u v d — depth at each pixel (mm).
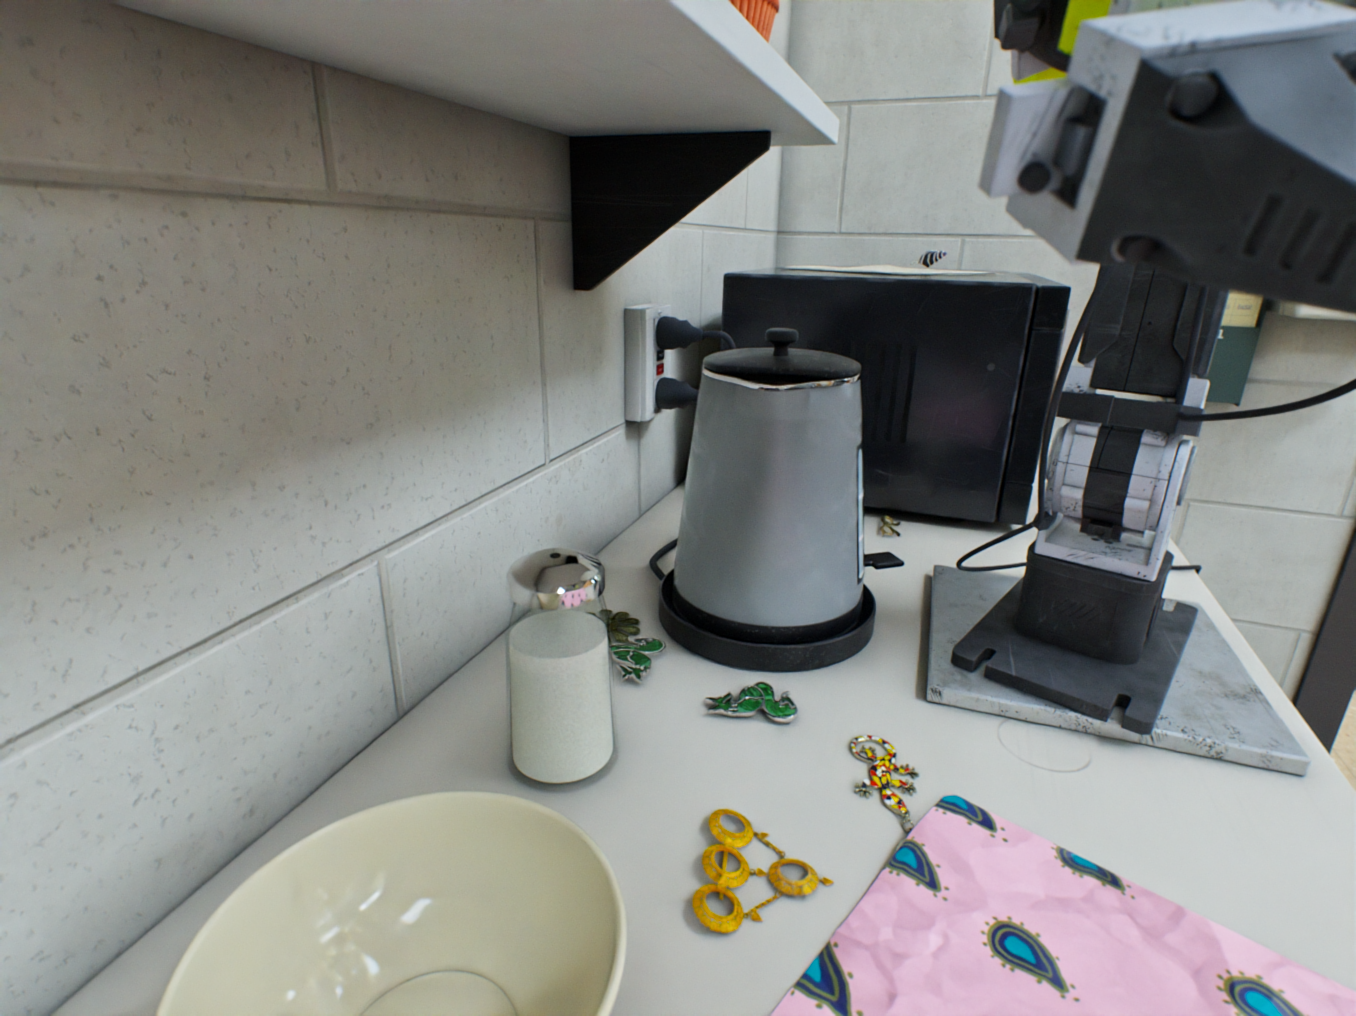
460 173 469
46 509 272
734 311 830
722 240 1003
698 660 554
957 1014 300
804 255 1290
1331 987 314
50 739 284
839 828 397
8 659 267
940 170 1178
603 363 703
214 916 261
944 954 326
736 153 547
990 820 401
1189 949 330
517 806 318
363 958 299
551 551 409
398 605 468
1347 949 334
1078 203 146
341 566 417
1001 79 1113
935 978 315
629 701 502
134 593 308
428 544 488
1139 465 466
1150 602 501
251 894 275
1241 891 363
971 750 460
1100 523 505
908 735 473
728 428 518
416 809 318
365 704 451
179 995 237
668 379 771
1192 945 332
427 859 320
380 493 439
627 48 317
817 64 1190
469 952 308
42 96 254
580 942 290
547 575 387
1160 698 478
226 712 358
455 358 489
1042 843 387
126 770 314
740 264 1102
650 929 336
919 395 791
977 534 809
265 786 386
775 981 314
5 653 266
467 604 540
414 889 317
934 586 653
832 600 545
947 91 1141
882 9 1137
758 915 343
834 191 1241
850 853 380
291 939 286
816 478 515
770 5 442
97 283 279
